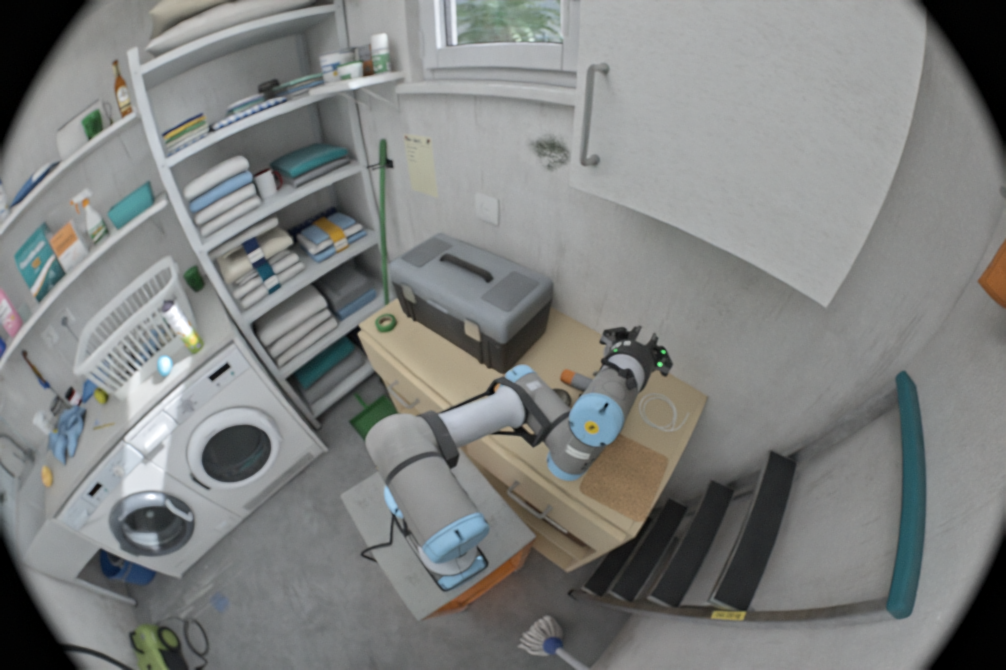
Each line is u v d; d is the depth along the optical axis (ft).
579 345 2.968
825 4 0.344
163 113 2.223
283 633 3.061
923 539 0.460
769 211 0.973
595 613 3.551
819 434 1.654
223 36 1.645
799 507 1.772
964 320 0.618
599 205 2.308
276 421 4.112
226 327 3.085
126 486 2.236
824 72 0.521
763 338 1.944
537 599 3.743
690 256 2.046
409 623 3.468
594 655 3.128
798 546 1.474
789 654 0.814
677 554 2.188
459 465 2.552
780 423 2.137
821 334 1.590
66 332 2.053
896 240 0.948
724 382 2.376
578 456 1.397
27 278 1.110
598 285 2.763
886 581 0.557
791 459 1.875
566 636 3.355
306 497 4.633
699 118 0.956
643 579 2.622
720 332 2.185
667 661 1.830
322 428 5.526
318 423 5.428
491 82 2.177
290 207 4.615
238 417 3.412
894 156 0.484
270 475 4.366
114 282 2.628
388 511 2.278
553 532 3.274
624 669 2.306
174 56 1.374
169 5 0.952
